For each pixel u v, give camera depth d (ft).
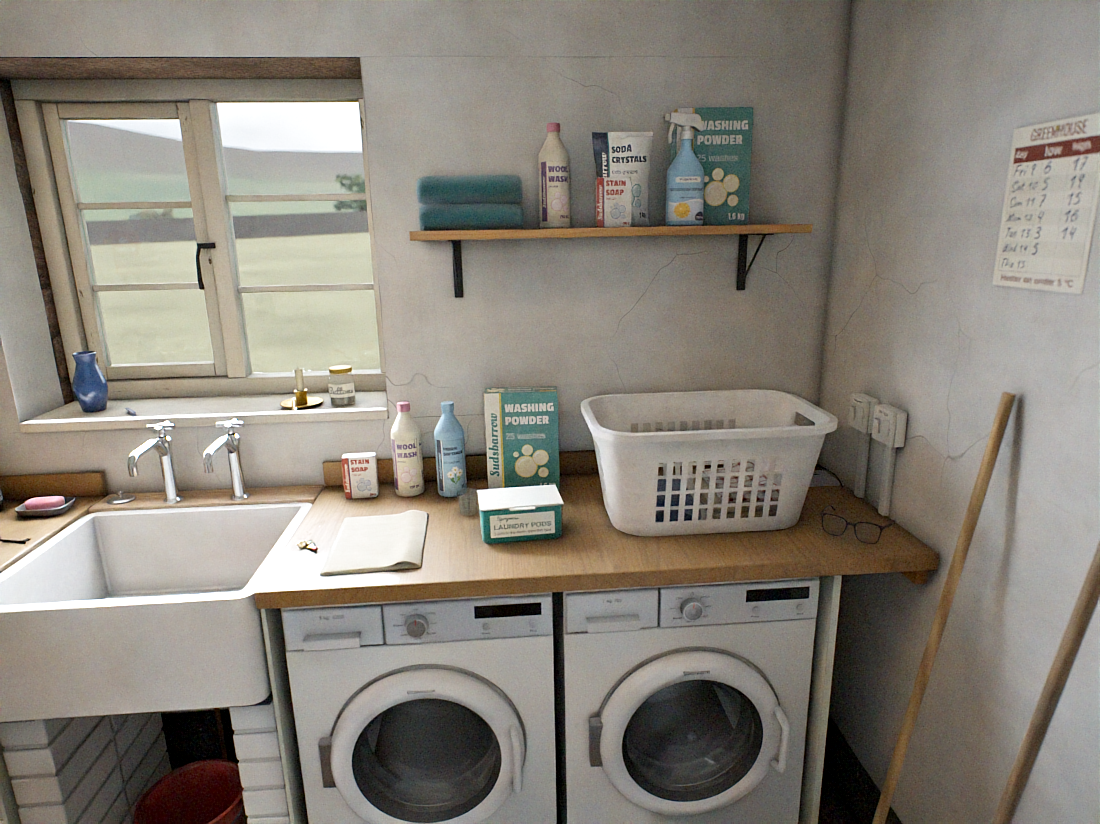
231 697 4.834
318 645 4.916
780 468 6.064
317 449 6.552
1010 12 4.143
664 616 5.186
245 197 6.784
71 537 5.740
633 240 6.299
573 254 6.293
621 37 5.871
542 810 5.556
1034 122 4.005
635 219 5.949
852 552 5.051
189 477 6.523
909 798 5.541
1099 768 3.732
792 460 5.201
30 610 4.541
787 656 5.381
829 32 6.001
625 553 5.102
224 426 6.041
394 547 5.200
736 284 6.479
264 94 6.484
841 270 6.319
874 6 5.600
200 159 6.579
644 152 5.859
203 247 6.748
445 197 5.442
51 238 6.645
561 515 5.359
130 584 6.237
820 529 5.442
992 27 4.298
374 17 5.672
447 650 5.122
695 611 5.119
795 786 5.705
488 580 4.763
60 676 4.683
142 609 4.603
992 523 4.476
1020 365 4.175
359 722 5.035
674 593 5.144
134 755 6.103
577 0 5.768
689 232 5.608
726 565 4.895
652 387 6.657
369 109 5.854
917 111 5.086
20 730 4.942
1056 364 3.903
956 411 4.786
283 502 6.272
